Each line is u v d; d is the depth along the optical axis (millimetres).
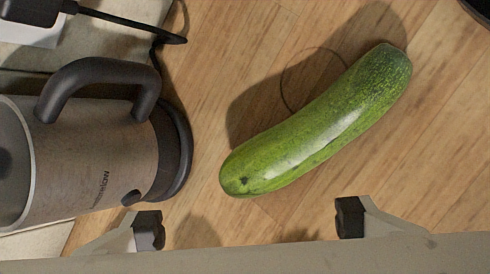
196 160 388
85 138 291
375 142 296
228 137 366
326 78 314
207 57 376
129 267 122
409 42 281
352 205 165
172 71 400
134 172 330
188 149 377
